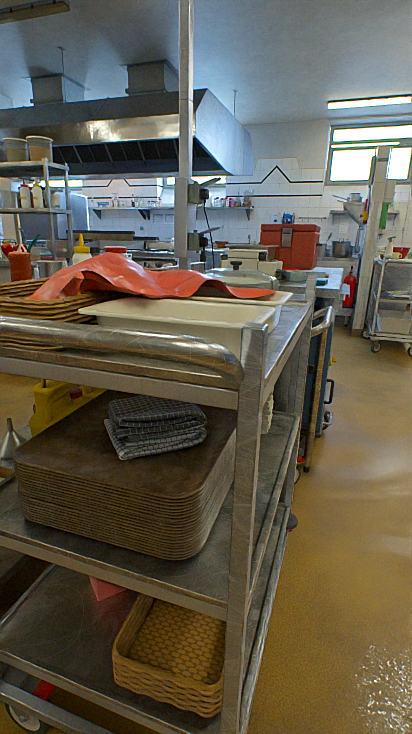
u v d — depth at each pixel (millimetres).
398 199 7120
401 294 3983
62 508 665
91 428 825
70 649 822
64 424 821
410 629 1158
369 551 1446
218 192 8294
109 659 804
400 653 1089
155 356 359
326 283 1791
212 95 4340
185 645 830
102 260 754
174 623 877
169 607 914
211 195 8302
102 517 643
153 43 4469
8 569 1063
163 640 839
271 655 1077
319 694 987
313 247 2417
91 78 5506
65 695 972
